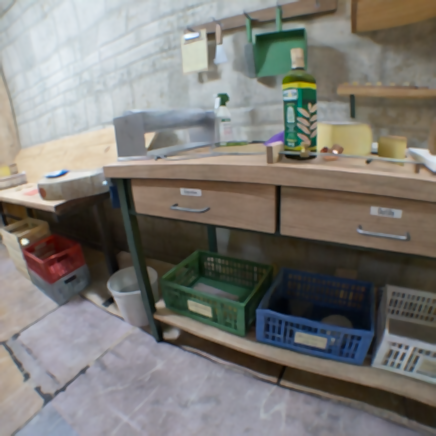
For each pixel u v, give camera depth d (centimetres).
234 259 121.0
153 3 122.6
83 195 112.5
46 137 229.1
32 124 237.0
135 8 128.8
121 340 120.1
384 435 67.8
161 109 94.4
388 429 69.2
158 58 136.3
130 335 123.6
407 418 71.8
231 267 124.0
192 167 68.1
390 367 69.7
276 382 94.6
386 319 73.2
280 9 89.7
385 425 70.3
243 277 135.6
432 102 82.9
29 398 85.1
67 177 114.7
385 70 86.9
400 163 55.5
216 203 69.9
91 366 102.9
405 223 47.8
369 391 82.5
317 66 100.0
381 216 50.1
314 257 136.5
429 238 45.9
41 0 165.6
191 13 115.8
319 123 70.8
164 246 191.1
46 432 73.9
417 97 80.3
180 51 128.3
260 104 120.3
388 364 70.1
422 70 80.6
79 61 168.8
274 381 94.8
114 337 121.8
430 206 43.9
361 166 54.0
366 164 56.6
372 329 70.5
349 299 105.8
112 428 75.8
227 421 79.3
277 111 117.6
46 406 82.3
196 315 105.5
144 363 106.5
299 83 54.1
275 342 88.7
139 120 80.0
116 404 85.3
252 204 64.8
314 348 82.0
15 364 100.4
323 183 53.2
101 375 98.5
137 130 81.9
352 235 54.9
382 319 80.4
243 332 94.4
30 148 248.8
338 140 64.2
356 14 70.6
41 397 85.8
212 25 111.5
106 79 162.1
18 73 220.0
